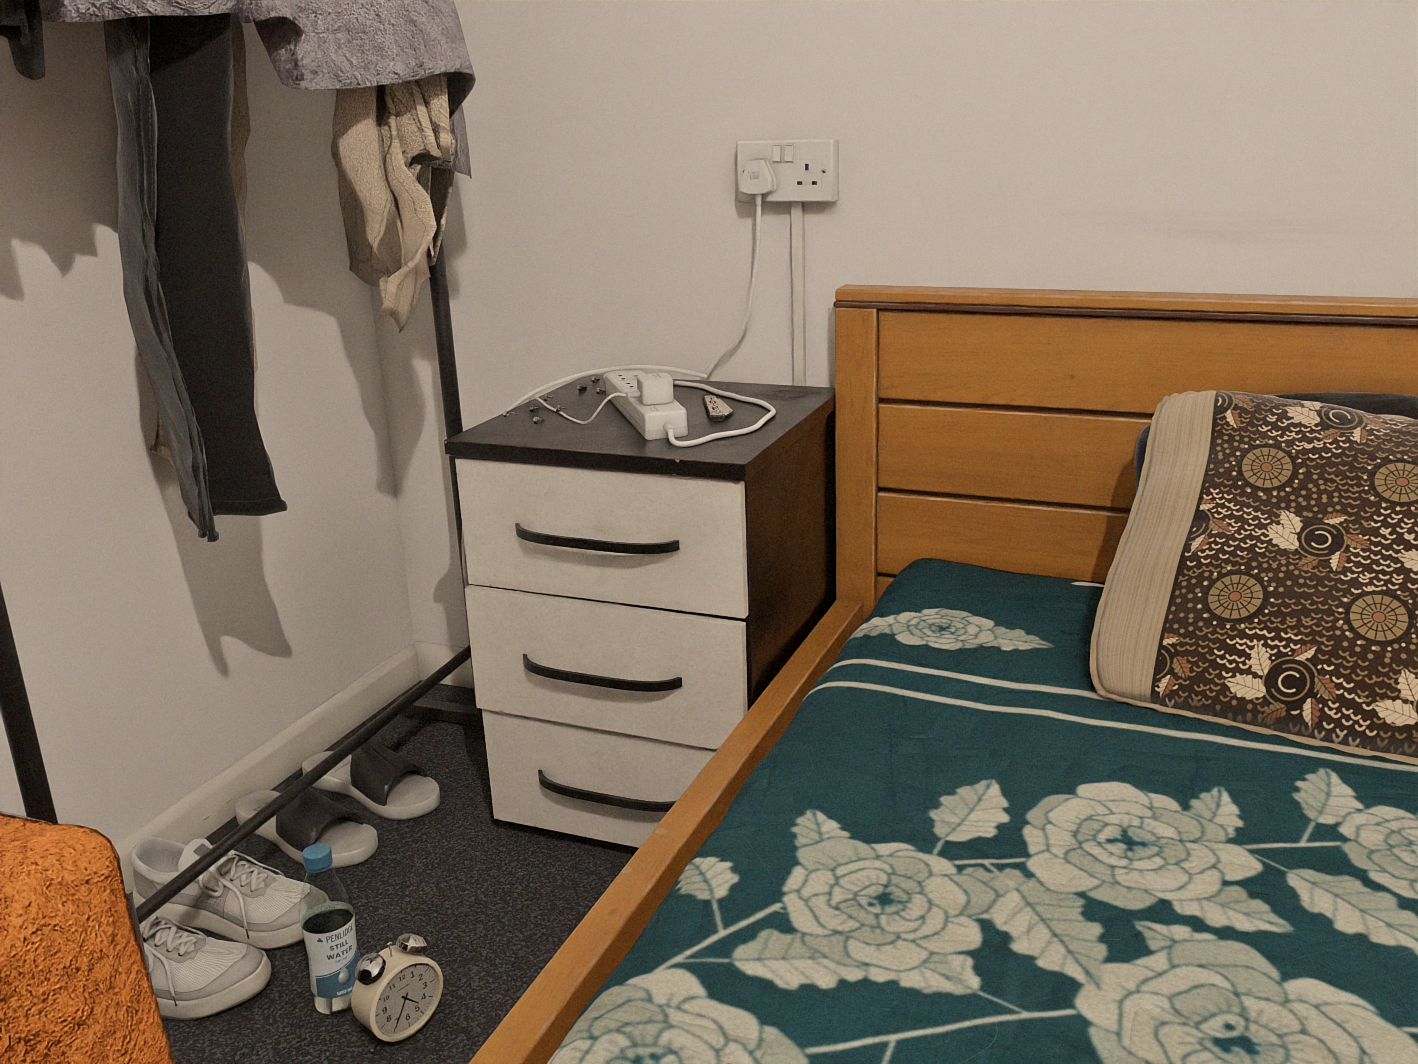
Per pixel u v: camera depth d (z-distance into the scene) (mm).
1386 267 1606
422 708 2258
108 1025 989
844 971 998
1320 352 1611
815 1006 964
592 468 1637
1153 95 1643
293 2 1335
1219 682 1341
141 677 1806
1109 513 1780
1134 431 1730
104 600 1733
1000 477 1821
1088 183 1707
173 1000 1552
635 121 1920
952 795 1238
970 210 1776
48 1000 938
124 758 1792
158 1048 1044
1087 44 1653
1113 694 1407
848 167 1821
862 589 1951
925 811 1213
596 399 1891
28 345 1586
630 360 2054
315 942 1513
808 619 1879
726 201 1906
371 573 2279
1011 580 1767
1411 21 1513
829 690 1459
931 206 1795
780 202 1876
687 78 1868
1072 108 1684
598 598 1698
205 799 1928
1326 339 1603
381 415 2263
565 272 2047
